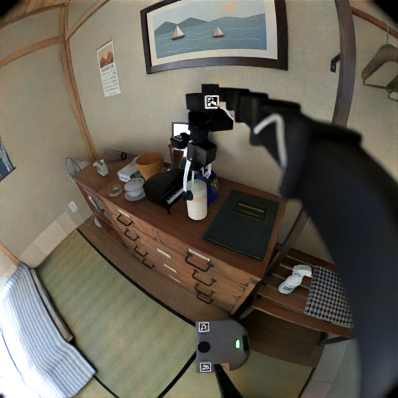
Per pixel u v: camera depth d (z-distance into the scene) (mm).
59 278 1184
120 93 855
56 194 1331
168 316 1014
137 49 590
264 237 560
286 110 126
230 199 714
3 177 760
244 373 668
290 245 572
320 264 771
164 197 661
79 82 968
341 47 143
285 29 274
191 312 1032
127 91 820
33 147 961
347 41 114
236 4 272
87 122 1277
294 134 82
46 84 793
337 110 242
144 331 925
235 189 761
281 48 337
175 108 753
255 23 311
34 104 794
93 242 1512
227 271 576
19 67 453
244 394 543
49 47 576
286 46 322
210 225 619
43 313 810
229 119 339
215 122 339
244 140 681
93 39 609
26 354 448
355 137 70
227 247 559
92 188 883
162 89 710
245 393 548
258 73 460
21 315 716
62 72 858
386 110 237
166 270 1041
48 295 990
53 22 394
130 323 963
